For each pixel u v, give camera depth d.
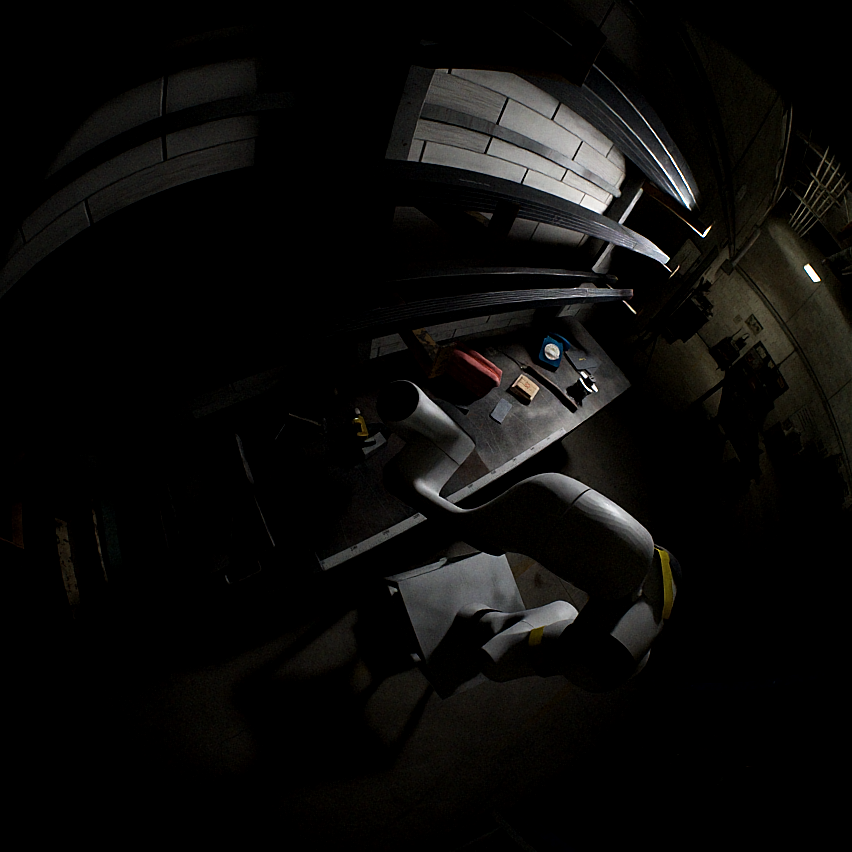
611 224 0.649
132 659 0.525
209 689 0.700
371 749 0.804
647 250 0.784
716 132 0.546
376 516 0.757
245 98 0.193
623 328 3.253
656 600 0.220
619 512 0.257
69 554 0.270
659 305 3.400
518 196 0.384
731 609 1.572
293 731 0.744
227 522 0.576
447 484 0.867
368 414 0.912
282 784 0.453
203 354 0.626
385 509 0.775
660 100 0.414
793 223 2.033
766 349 4.468
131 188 0.184
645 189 0.819
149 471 0.549
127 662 0.487
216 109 0.177
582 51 0.099
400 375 1.029
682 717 0.851
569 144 0.625
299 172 0.230
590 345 1.558
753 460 1.903
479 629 0.608
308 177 0.222
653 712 1.095
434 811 0.542
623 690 1.233
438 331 1.292
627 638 0.194
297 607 1.178
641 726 1.016
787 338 3.728
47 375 0.225
